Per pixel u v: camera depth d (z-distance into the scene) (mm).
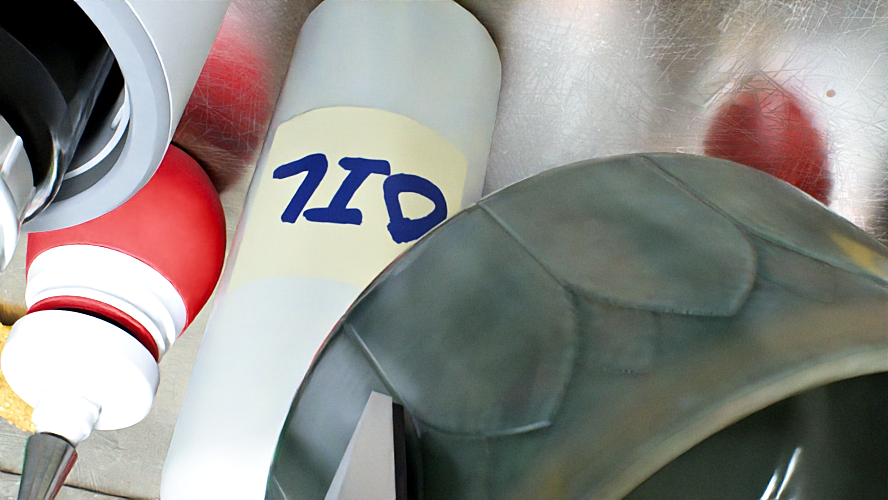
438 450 183
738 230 196
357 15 457
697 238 194
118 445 728
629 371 174
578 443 170
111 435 721
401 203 407
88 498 766
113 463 744
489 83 467
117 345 481
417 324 202
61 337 475
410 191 412
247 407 360
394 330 205
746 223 198
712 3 454
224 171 553
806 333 173
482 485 174
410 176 415
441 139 430
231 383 368
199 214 520
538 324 187
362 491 166
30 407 695
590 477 166
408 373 196
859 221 519
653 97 489
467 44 460
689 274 185
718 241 192
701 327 176
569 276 192
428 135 427
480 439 179
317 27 464
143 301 501
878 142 488
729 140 499
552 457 170
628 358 175
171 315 509
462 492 176
